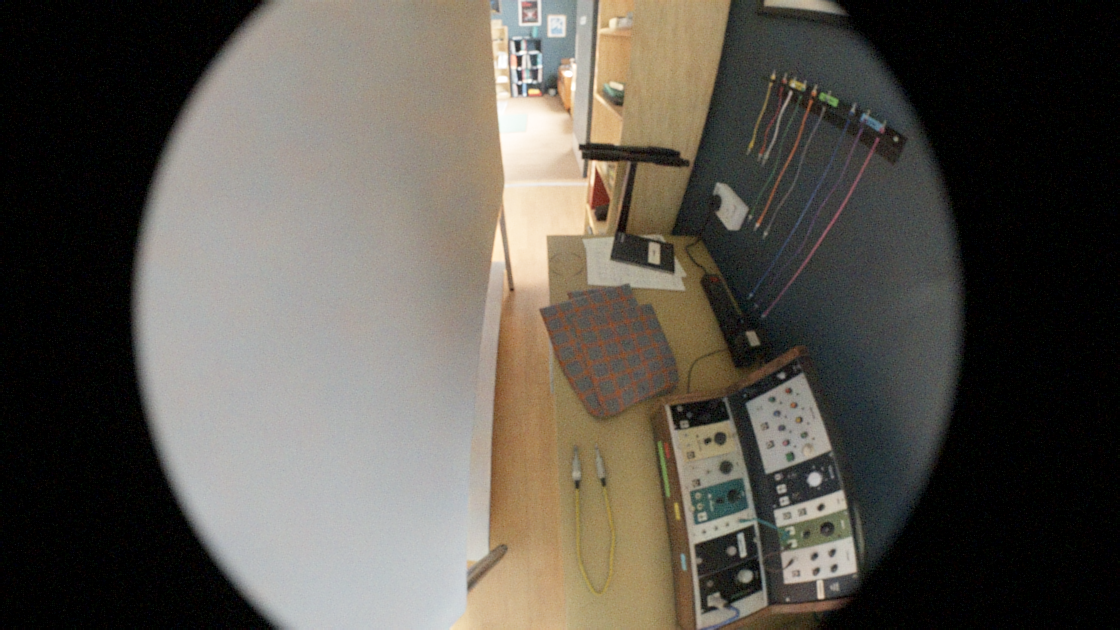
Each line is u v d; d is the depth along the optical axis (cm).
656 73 66.8
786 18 30.9
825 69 28.6
